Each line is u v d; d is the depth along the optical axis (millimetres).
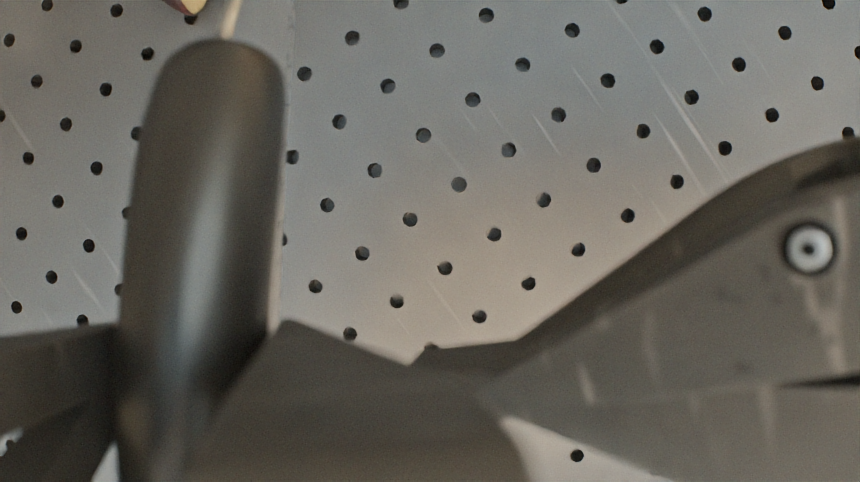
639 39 298
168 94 98
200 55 100
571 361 93
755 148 300
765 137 299
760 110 297
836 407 76
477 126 312
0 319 351
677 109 301
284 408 54
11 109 333
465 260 322
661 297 84
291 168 323
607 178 310
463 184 328
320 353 79
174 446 90
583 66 303
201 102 96
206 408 91
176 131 95
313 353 79
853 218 69
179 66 100
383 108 315
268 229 100
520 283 321
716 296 80
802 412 78
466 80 309
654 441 90
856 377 77
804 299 75
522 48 305
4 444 362
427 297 326
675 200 308
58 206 341
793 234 73
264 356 78
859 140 103
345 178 322
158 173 94
